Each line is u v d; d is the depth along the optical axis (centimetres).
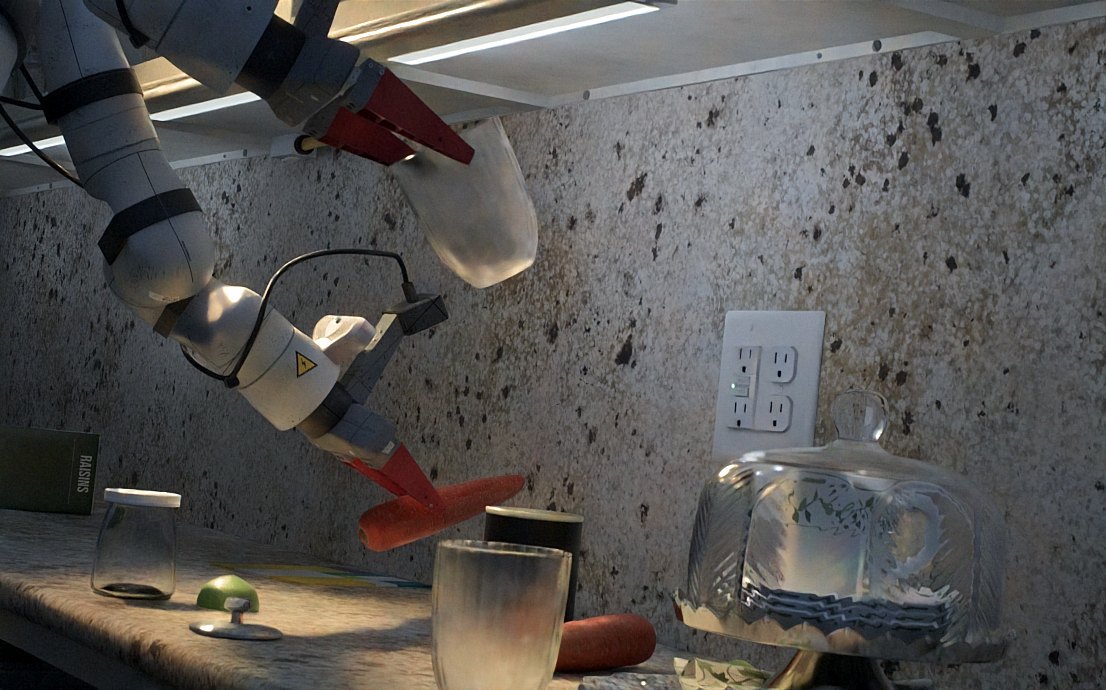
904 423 142.9
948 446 138.8
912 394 142.5
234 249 254.7
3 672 198.8
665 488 167.4
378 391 215.3
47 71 156.0
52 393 312.7
